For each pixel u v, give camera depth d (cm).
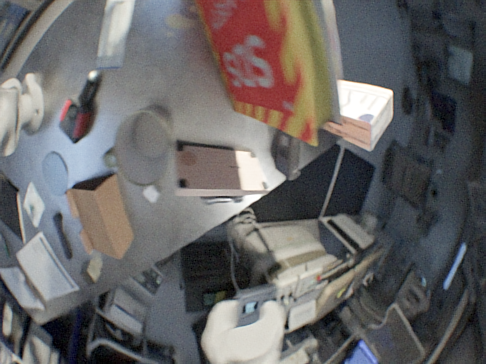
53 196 23.1
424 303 117.5
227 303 19.6
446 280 172.4
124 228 33.1
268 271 136.4
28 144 15.6
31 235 19.8
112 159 21.1
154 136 32.0
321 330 323.7
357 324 229.1
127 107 27.7
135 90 27.3
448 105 198.8
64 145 22.3
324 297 121.2
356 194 249.3
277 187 165.2
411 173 217.8
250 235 164.8
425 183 187.7
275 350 13.9
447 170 237.8
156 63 27.4
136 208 35.2
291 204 182.2
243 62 21.6
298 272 128.1
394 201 331.0
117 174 30.8
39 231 21.7
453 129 192.2
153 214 37.5
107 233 27.7
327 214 223.6
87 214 26.5
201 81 32.5
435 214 275.3
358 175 232.2
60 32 13.4
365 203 286.4
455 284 113.3
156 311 160.2
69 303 31.4
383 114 26.6
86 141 25.2
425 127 313.4
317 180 188.2
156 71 27.9
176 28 26.4
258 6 12.5
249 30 16.1
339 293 134.1
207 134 36.9
